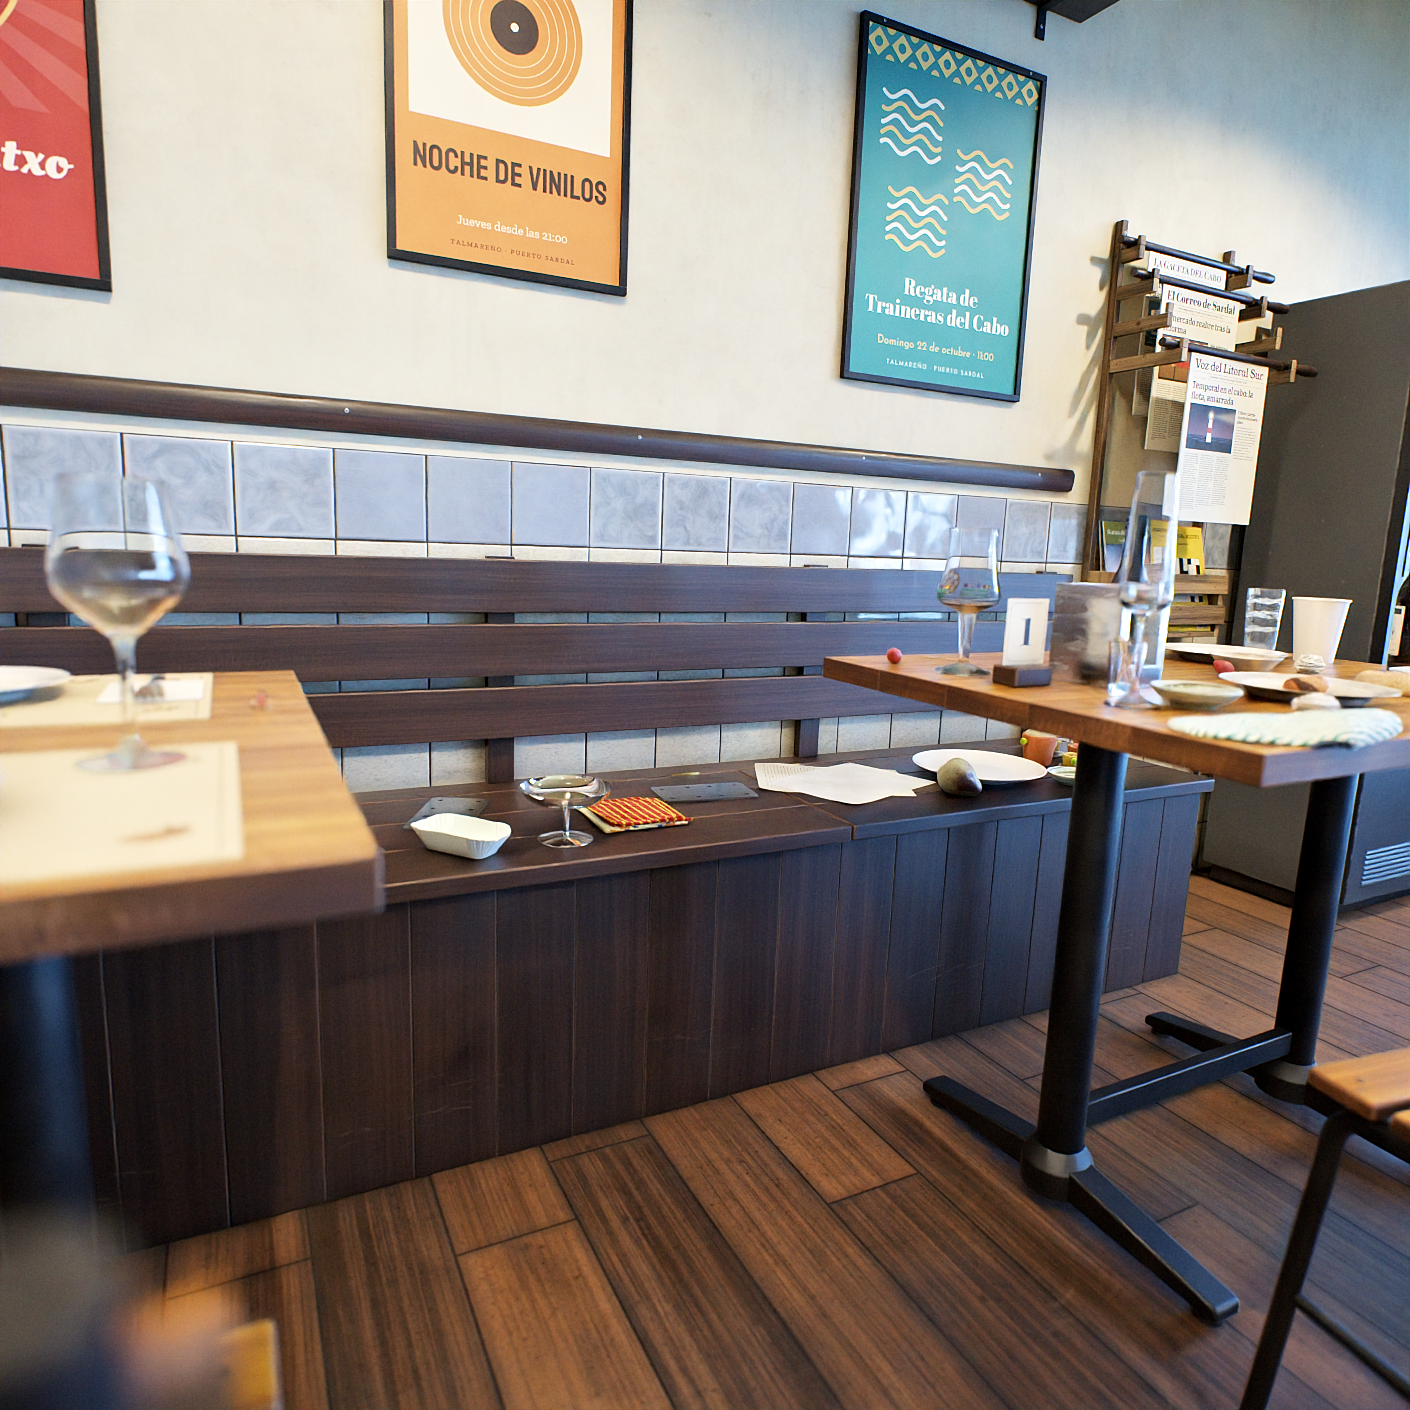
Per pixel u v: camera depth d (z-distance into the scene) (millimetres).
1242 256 2462
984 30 1982
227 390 1444
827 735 2097
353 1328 1079
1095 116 2158
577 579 1721
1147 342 2274
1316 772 869
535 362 1667
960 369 2089
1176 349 2112
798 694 1986
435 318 1579
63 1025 722
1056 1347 1089
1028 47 2041
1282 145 2463
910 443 2070
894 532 2089
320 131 1457
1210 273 2335
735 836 1475
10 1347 97
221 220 1417
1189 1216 1316
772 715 1965
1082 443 2307
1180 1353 1086
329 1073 1253
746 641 1907
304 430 1516
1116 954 1980
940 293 2031
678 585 1816
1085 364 2269
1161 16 2200
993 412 2163
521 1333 1081
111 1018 1121
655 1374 1035
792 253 1863
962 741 2286
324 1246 1201
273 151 1433
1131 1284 1188
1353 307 2302
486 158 1566
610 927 1412
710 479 1862
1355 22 2517
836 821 1577
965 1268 1206
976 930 1774
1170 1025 1781
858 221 1909
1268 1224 1305
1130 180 2239
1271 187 2470
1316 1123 1547
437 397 1601
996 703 1117
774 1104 1547
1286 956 1575
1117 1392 1032
